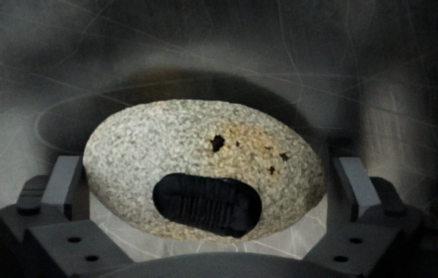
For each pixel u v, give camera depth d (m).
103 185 0.239
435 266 0.205
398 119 0.256
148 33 0.242
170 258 0.124
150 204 0.237
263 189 0.234
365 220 0.207
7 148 0.253
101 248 0.179
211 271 0.119
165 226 0.242
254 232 0.240
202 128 0.235
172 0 0.239
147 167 0.234
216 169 0.232
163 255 0.270
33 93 0.247
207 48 0.244
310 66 0.248
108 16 0.240
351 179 0.235
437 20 0.244
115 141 0.236
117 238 0.267
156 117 0.236
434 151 0.260
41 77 0.245
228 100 0.251
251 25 0.242
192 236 0.242
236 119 0.239
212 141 0.233
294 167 0.240
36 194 0.234
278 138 0.241
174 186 0.230
